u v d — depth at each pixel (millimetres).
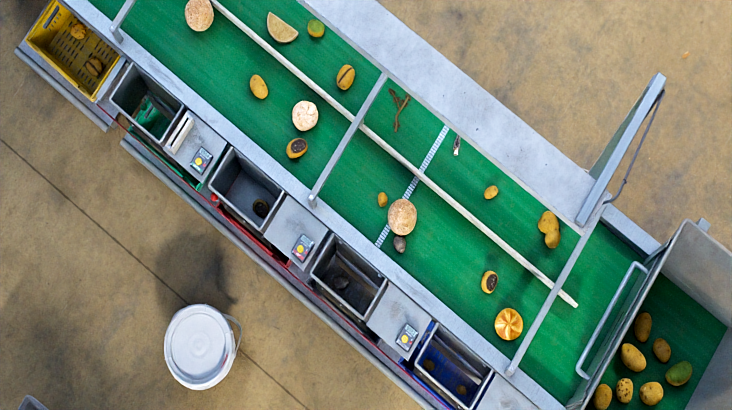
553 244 4353
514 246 4399
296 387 5140
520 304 4361
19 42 5432
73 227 5276
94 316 5204
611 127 5333
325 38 4551
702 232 4010
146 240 5262
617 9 5432
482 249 4399
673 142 5318
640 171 5296
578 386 4290
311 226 4382
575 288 4369
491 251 4397
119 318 5202
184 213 5283
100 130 5355
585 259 4388
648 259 4282
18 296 5224
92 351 5177
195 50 4548
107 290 5224
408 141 4475
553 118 5343
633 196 5276
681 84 5366
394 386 5137
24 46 5261
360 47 3392
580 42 5406
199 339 4941
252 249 5088
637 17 5424
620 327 4096
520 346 4160
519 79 5378
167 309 5207
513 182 4443
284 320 5193
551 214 4362
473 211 4425
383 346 5008
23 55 5241
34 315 5208
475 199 4433
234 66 4535
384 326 4313
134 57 4492
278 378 5148
